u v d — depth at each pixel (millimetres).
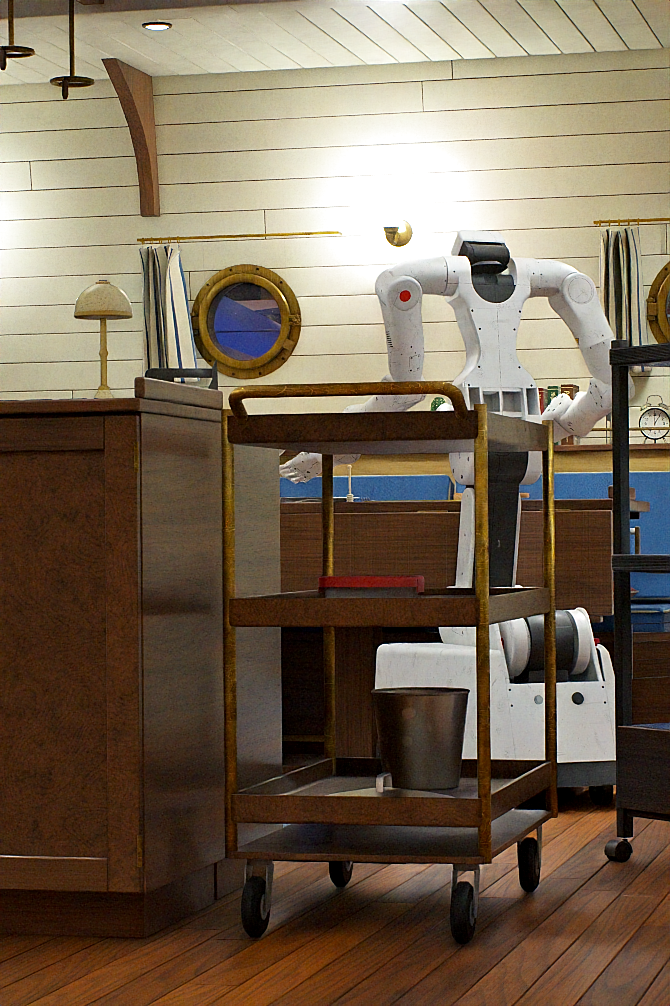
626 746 5038
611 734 6025
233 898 4618
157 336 8310
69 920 4202
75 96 8382
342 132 8189
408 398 6428
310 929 4252
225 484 4174
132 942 4134
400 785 4554
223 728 4554
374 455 7967
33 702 4154
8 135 8461
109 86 8348
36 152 8448
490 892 4664
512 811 4710
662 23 7513
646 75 7927
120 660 4111
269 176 8272
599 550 6545
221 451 4563
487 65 8040
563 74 7988
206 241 8348
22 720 4158
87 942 4138
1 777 4166
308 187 8246
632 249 7857
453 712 4551
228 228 8325
